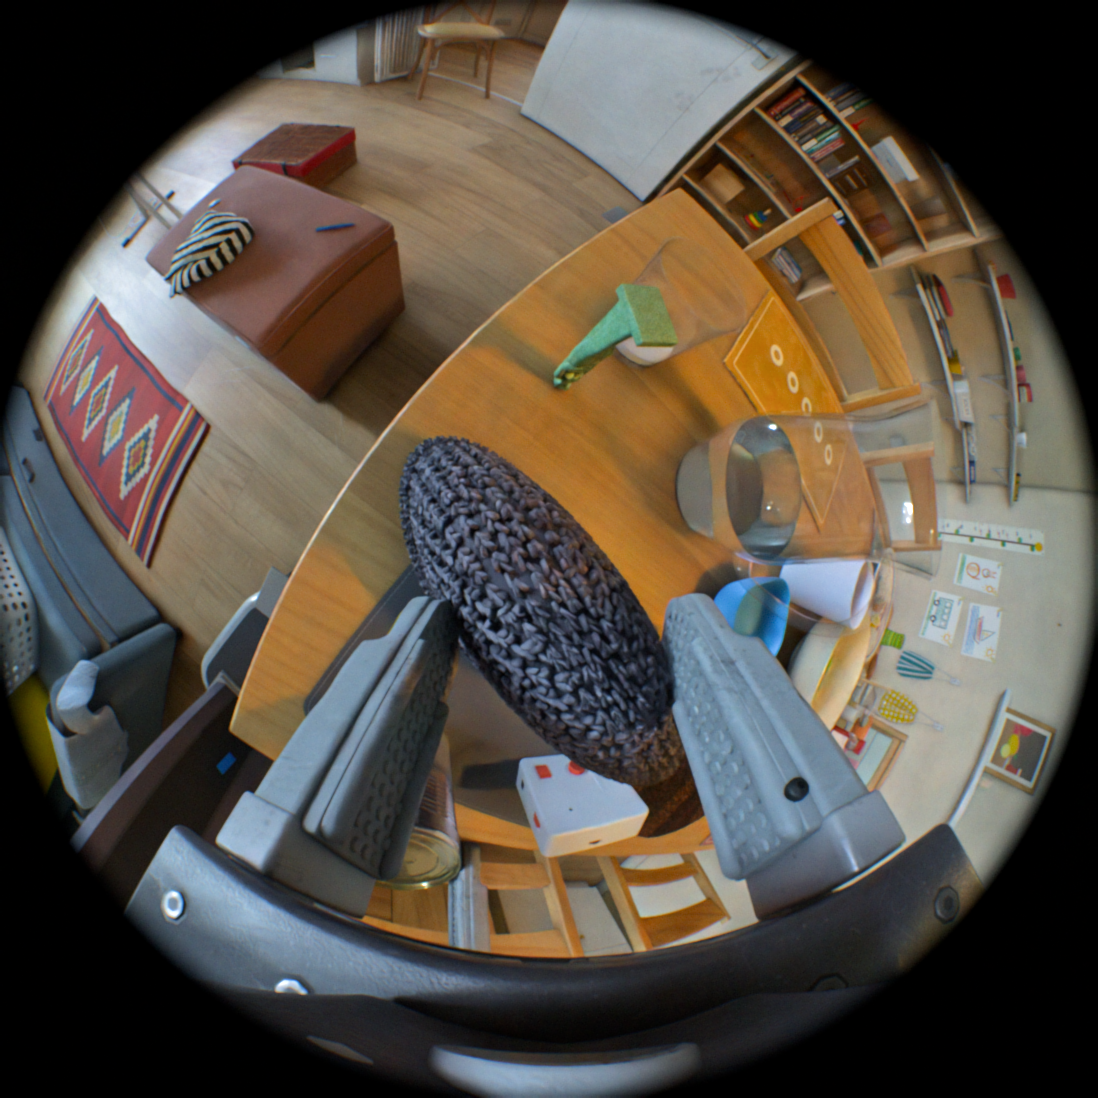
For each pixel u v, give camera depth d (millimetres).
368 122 482
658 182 809
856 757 782
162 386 513
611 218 235
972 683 537
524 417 217
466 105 589
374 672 57
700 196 855
